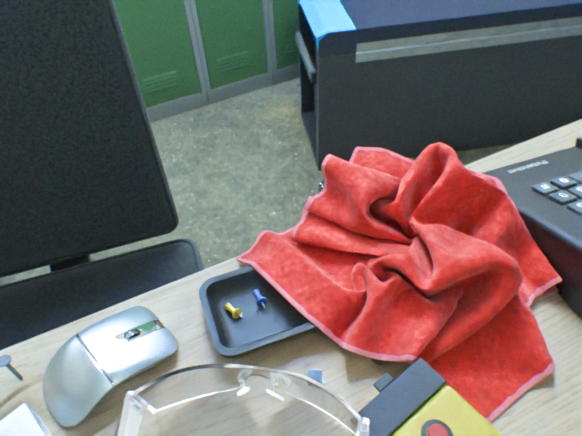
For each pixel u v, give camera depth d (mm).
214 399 343
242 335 375
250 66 1930
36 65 583
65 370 337
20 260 760
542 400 330
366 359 358
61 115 636
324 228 418
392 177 414
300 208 1520
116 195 738
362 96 1452
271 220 1489
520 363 341
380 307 347
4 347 693
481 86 1492
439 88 1473
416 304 348
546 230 379
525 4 1348
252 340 371
